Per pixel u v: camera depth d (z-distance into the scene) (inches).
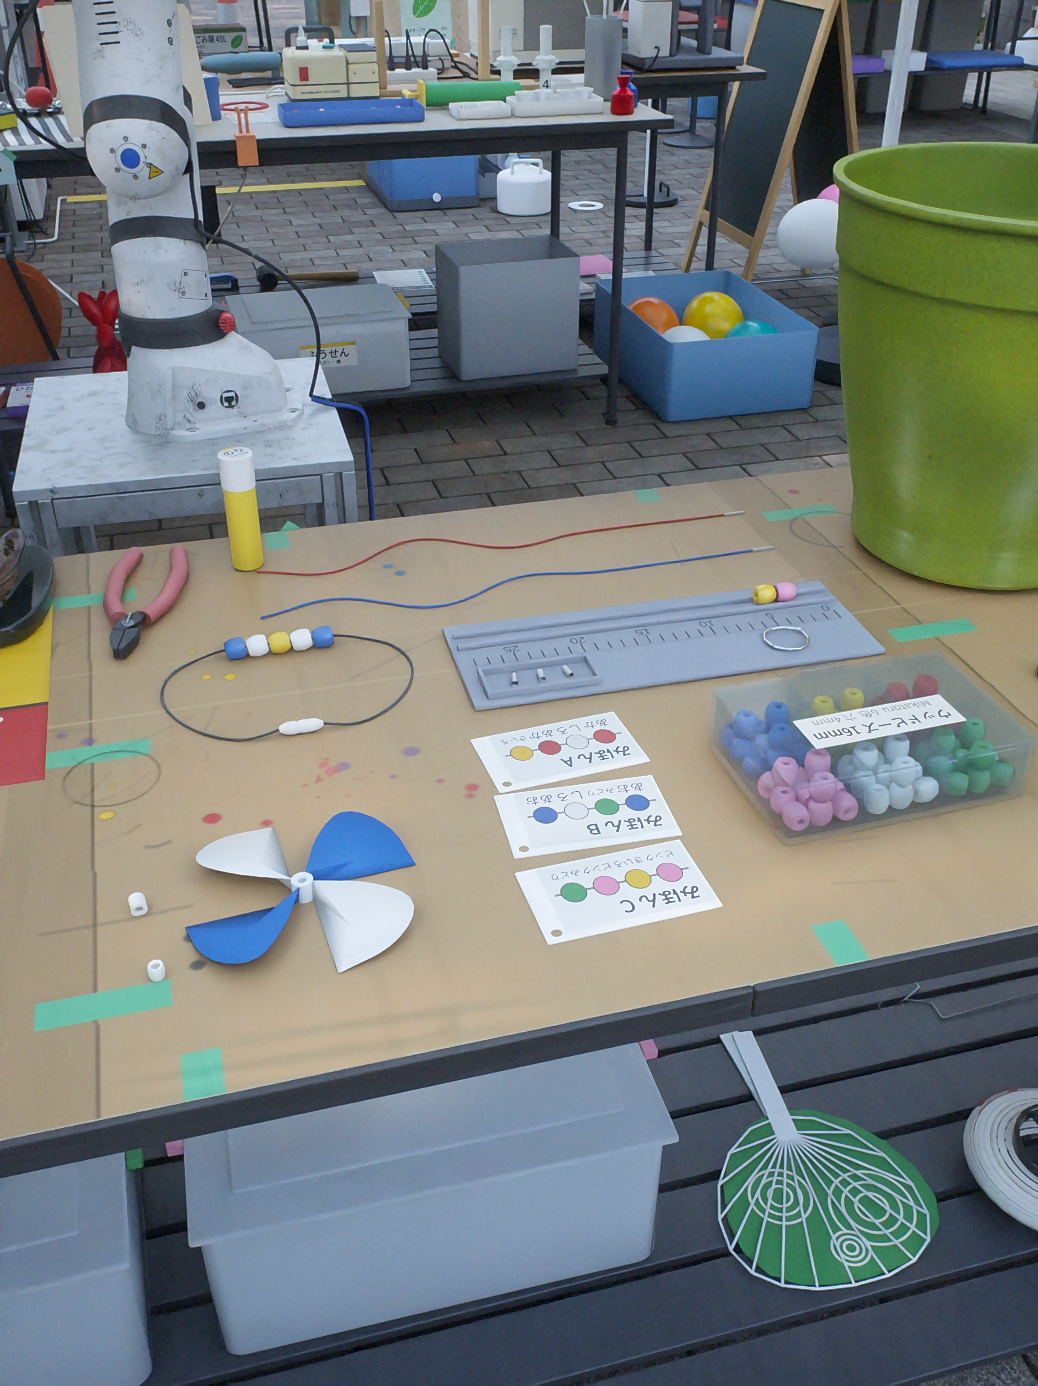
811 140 157.34
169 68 55.94
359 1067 24.31
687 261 166.95
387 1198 40.52
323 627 36.88
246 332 115.06
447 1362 43.12
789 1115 51.22
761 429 125.95
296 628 38.04
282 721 33.95
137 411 64.01
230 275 148.89
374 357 119.46
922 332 35.29
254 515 40.24
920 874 28.84
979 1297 45.05
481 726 33.75
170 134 55.34
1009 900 28.12
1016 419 35.40
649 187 160.48
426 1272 43.25
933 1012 56.13
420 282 151.88
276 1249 40.70
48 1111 23.42
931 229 33.66
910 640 37.43
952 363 35.18
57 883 28.61
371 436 124.75
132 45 54.87
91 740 33.23
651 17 131.72
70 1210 39.94
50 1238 39.20
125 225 60.09
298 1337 43.38
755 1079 52.65
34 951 26.84
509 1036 24.95
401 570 41.11
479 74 124.31
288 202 208.38
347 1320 43.56
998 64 257.82
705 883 28.54
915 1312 44.59
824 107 151.20
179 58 56.60
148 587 40.17
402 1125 42.60
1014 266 32.91
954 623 38.25
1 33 175.19
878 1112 51.68
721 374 125.98
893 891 28.37
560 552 42.16
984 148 41.37
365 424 67.91
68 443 63.02
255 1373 47.70
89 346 147.37
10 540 38.68
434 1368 42.95
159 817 30.57
